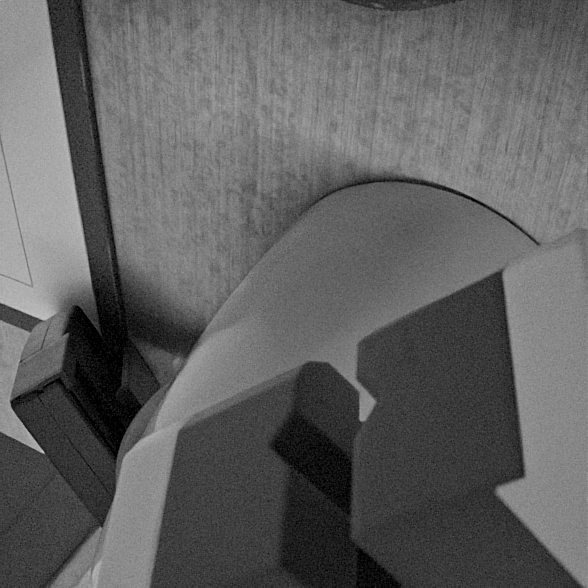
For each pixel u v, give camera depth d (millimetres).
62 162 279
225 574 54
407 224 219
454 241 216
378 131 226
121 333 325
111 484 282
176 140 258
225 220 271
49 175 286
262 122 240
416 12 199
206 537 57
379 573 62
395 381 55
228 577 54
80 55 248
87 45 248
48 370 269
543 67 194
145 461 65
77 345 289
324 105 228
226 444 61
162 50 238
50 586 1728
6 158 290
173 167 266
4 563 1698
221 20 224
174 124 254
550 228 222
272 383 62
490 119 209
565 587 52
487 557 50
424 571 52
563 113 200
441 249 214
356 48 213
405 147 226
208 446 62
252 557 54
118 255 303
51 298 329
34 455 1862
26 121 274
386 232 217
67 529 1750
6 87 268
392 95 217
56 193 290
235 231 272
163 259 295
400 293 206
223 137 250
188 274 294
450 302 56
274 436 58
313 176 245
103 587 60
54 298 329
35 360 281
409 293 206
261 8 216
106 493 283
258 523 55
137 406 295
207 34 229
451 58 203
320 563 55
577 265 51
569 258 51
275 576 53
